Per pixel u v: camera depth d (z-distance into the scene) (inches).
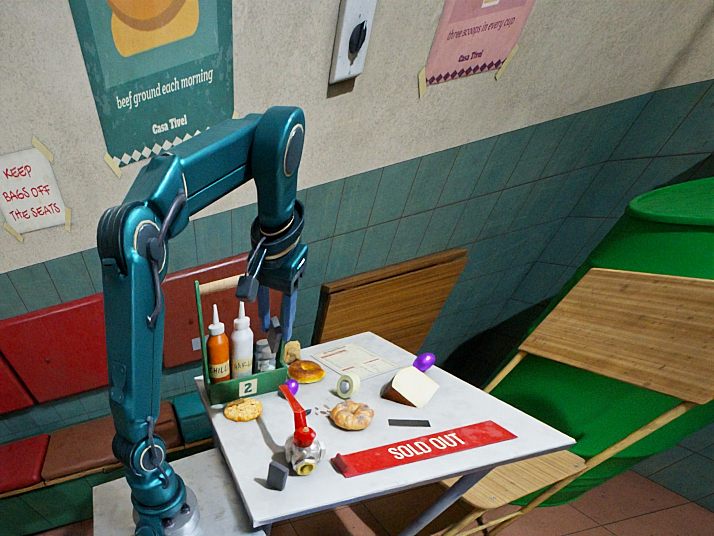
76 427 50.85
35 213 32.35
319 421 23.06
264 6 25.24
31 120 27.45
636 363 23.98
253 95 28.98
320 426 22.63
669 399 28.23
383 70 29.42
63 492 48.50
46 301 39.27
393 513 47.46
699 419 29.09
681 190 28.26
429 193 38.47
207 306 42.33
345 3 25.32
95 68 25.91
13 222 32.56
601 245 29.37
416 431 20.33
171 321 42.97
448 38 28.61
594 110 35.23
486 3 27.43
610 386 30.03
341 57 27.44
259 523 18.14
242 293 13.24
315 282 44.51
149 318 10.41
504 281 50.96
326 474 19.25
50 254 35.47
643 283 22.79
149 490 16.27
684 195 27.19
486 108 33.16
